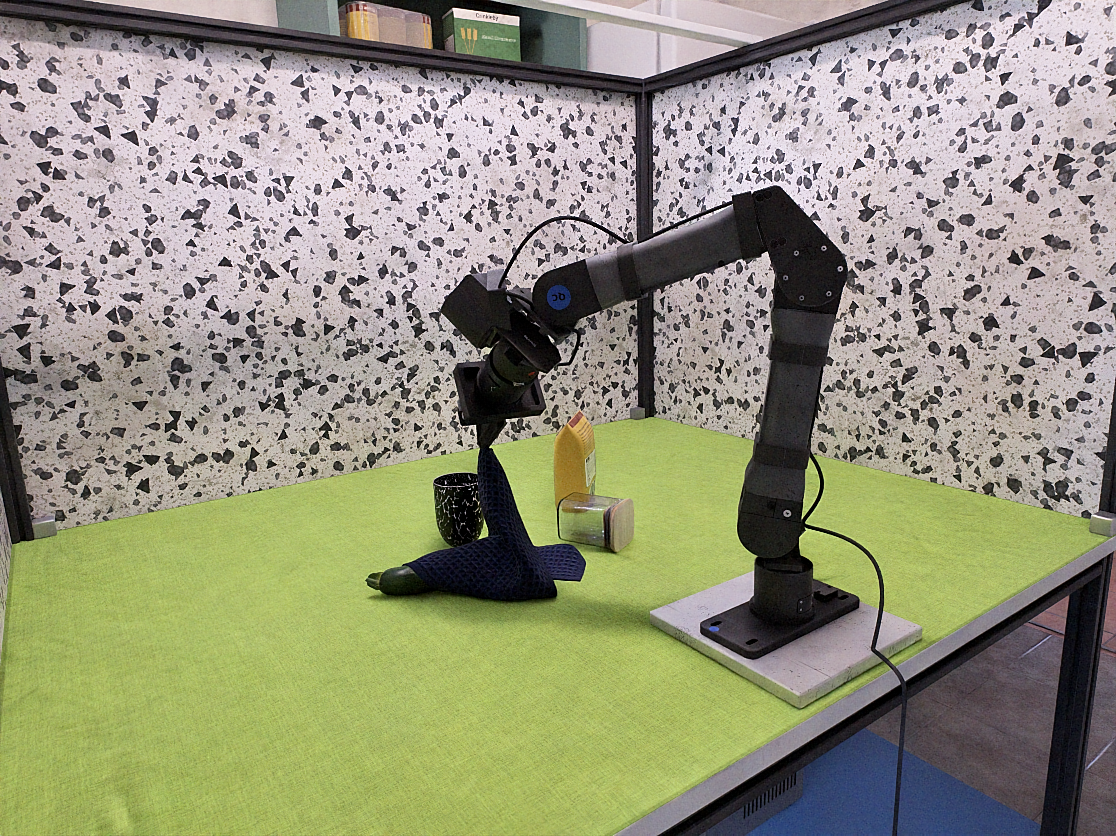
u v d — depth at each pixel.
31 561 1.078
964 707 1.909
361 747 0.641
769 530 0.763
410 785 0.593
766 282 1.536
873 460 1.391
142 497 1.268
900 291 1.299
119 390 1.224
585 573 0.976
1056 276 1.097
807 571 0.771
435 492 1.055
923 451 1.307
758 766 0.627
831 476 1.353
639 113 1.737
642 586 0.933
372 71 1.380
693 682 0.722
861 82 1.302
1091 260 1.057
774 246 0.693
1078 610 1.097
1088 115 1.035
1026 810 1.557
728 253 0.717
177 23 1.172
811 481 1.328
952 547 1.021
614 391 1.839
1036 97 1.084
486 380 0.849
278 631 0.849
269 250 1.324
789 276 0.692
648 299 1.826
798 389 0.727
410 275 1.485
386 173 1.425
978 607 0.851
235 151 1.268
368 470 1.490
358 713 0.690
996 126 1.134
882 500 1.217
